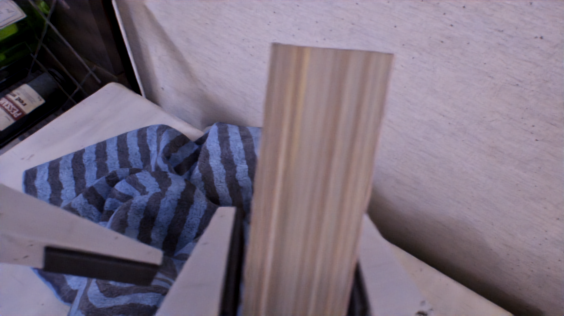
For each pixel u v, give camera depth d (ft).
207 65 1.931
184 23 1.814
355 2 1.225
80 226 0.365
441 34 1.130
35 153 1.556
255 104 1.911
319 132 0.230
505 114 1.177
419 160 1.511
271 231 0.247
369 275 0.262
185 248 1.080
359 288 0.260
